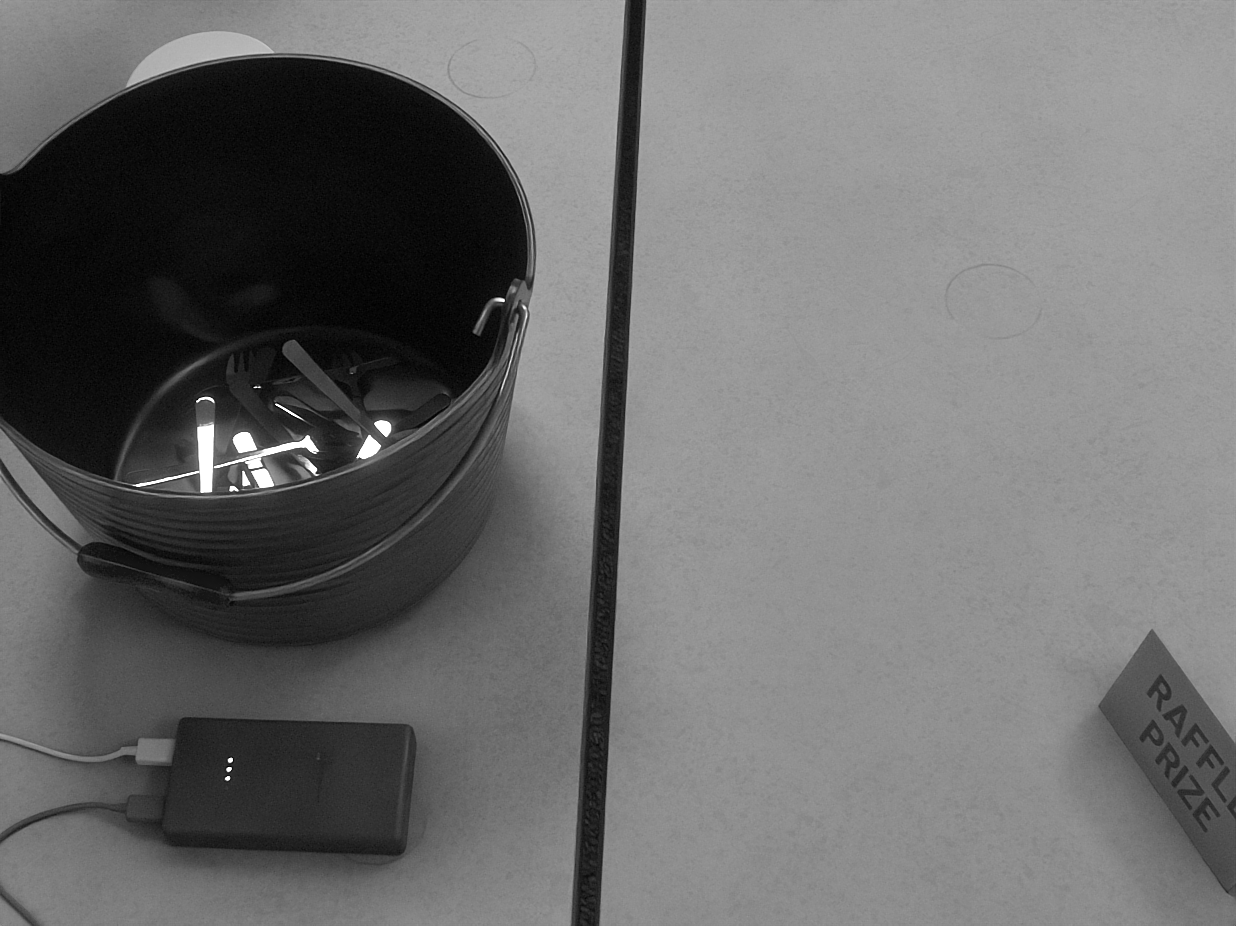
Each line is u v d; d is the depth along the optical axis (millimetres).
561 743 1256
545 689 1277
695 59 1577
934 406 1388
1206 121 1530
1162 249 1460
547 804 1233
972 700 1264
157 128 1289
